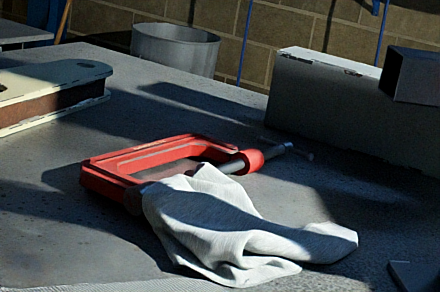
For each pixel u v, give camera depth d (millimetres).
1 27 1335
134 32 2966
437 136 936
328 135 997
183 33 3262
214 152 838
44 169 732
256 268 610
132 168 749
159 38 2874
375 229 747
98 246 598
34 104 845
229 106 1106
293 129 1017
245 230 655
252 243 599
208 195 666
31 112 844
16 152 761
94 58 1239
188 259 592
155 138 892
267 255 617
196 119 1005
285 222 720
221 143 844
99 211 662
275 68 1009
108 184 676
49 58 1179
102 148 823
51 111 884
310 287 600
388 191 869
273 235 613
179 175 699
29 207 643
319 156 950
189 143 833
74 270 554
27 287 519
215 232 601
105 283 544
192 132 944
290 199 782
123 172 738
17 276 530
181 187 681
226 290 563
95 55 1262
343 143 991
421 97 825
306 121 1006
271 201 766
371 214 786
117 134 879
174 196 638
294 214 744
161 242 621
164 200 632
